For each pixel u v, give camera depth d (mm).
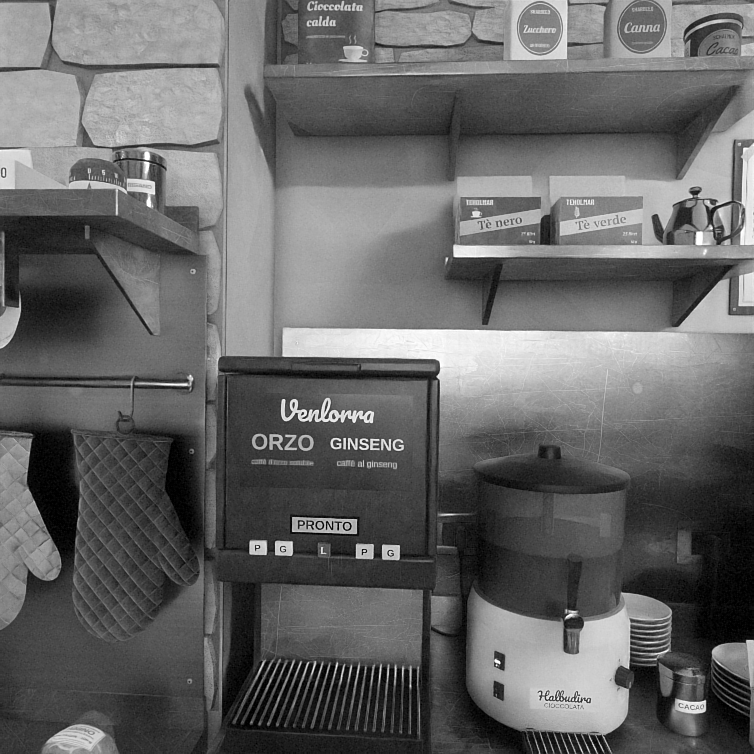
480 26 1131
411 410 671
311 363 665
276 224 1179
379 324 1170
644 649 988
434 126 1105
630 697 918
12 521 826
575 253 898
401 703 748
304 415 679
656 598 1136
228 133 882
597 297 1140
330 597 855
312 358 680
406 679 842
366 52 996
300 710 730
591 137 1133
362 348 1163
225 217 882
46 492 890
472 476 1154
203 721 883
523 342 1141
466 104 1008
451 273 1071
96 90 882
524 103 1001
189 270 867
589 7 1113
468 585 1160
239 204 942
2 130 887
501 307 1153
